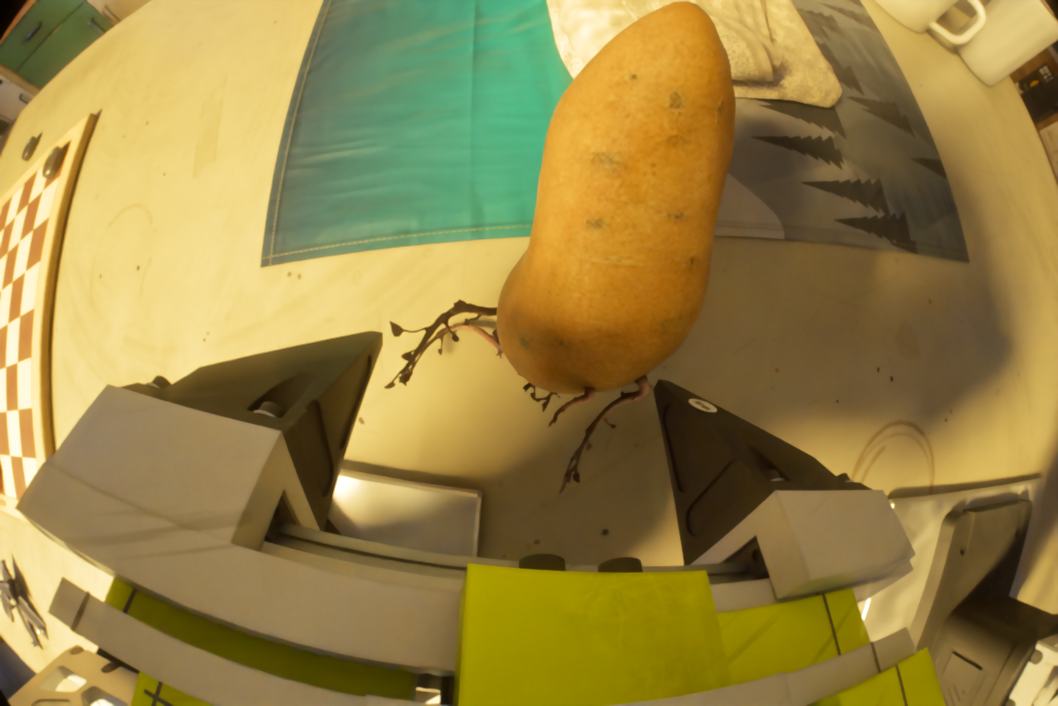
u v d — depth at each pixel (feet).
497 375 0.519
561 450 0.513
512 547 0.506
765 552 0.220
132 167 0.552
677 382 0.517
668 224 0.237
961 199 0.535
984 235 0.530
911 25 0.549
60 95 0.593
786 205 0.528
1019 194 0.539
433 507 0.482
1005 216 0.534
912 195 0.531
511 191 0.530
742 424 0.347
